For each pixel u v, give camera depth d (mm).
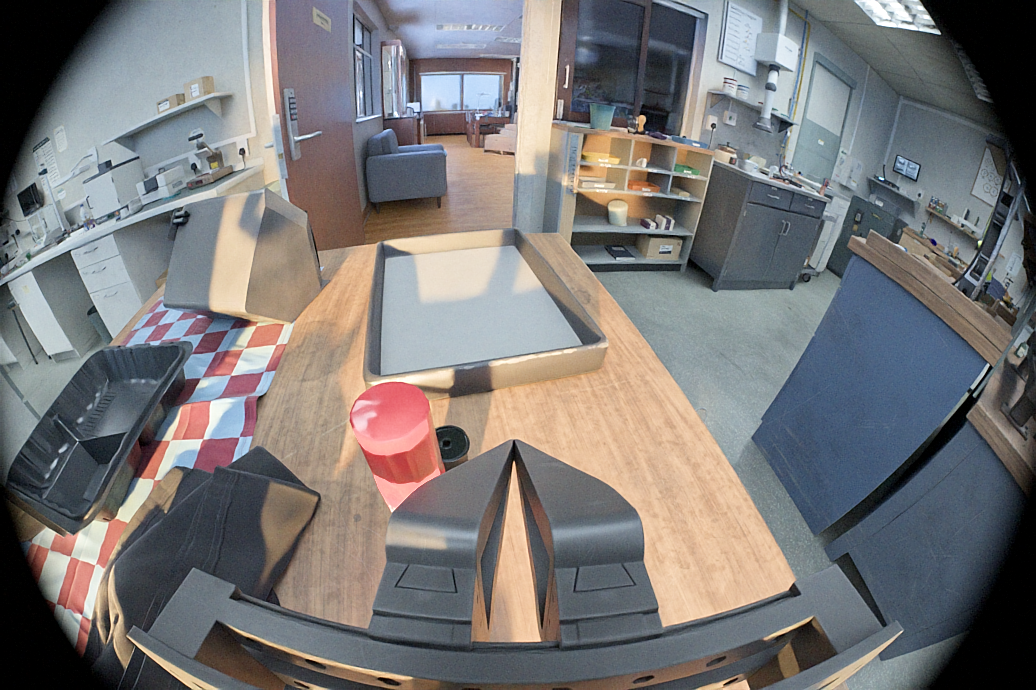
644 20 1572
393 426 107
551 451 263
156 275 1470
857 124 2092
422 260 490
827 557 835
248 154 1542
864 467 746
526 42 1576
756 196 1877
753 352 1793
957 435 434
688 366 1670
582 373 329
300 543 185
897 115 1951
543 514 73
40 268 901
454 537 63
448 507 72
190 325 359
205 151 1261
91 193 974
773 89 1648
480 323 375
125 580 88
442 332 360
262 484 191
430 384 281
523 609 171
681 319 2007
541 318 388
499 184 4293
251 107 1384
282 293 344
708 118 2004
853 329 802
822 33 1512
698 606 166
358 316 389
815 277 2908
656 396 313
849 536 762
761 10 1445
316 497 205
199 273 286
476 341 351
